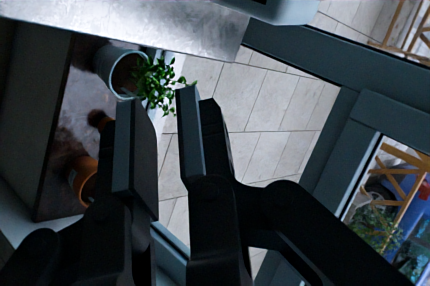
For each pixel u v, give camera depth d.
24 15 0.398
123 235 0.104
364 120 0.756
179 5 0.532
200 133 0.121
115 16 0.471
